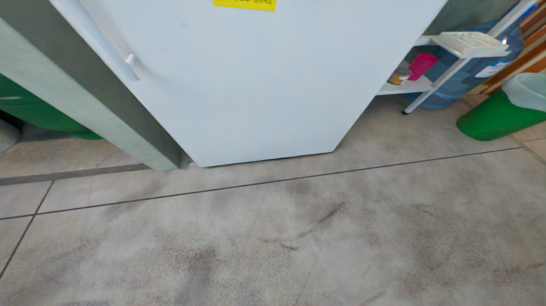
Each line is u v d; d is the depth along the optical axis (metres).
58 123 0.536
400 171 0.728
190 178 0.661
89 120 0.392
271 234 0.562
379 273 0.515
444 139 0.850
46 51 0.269
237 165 0.705
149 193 0.619
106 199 0.599
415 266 0.530
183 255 0.516
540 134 0.907
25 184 0.615
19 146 0.640
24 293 0.450
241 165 0.706
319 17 0.255
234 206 0.608
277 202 0.624
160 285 0.473
